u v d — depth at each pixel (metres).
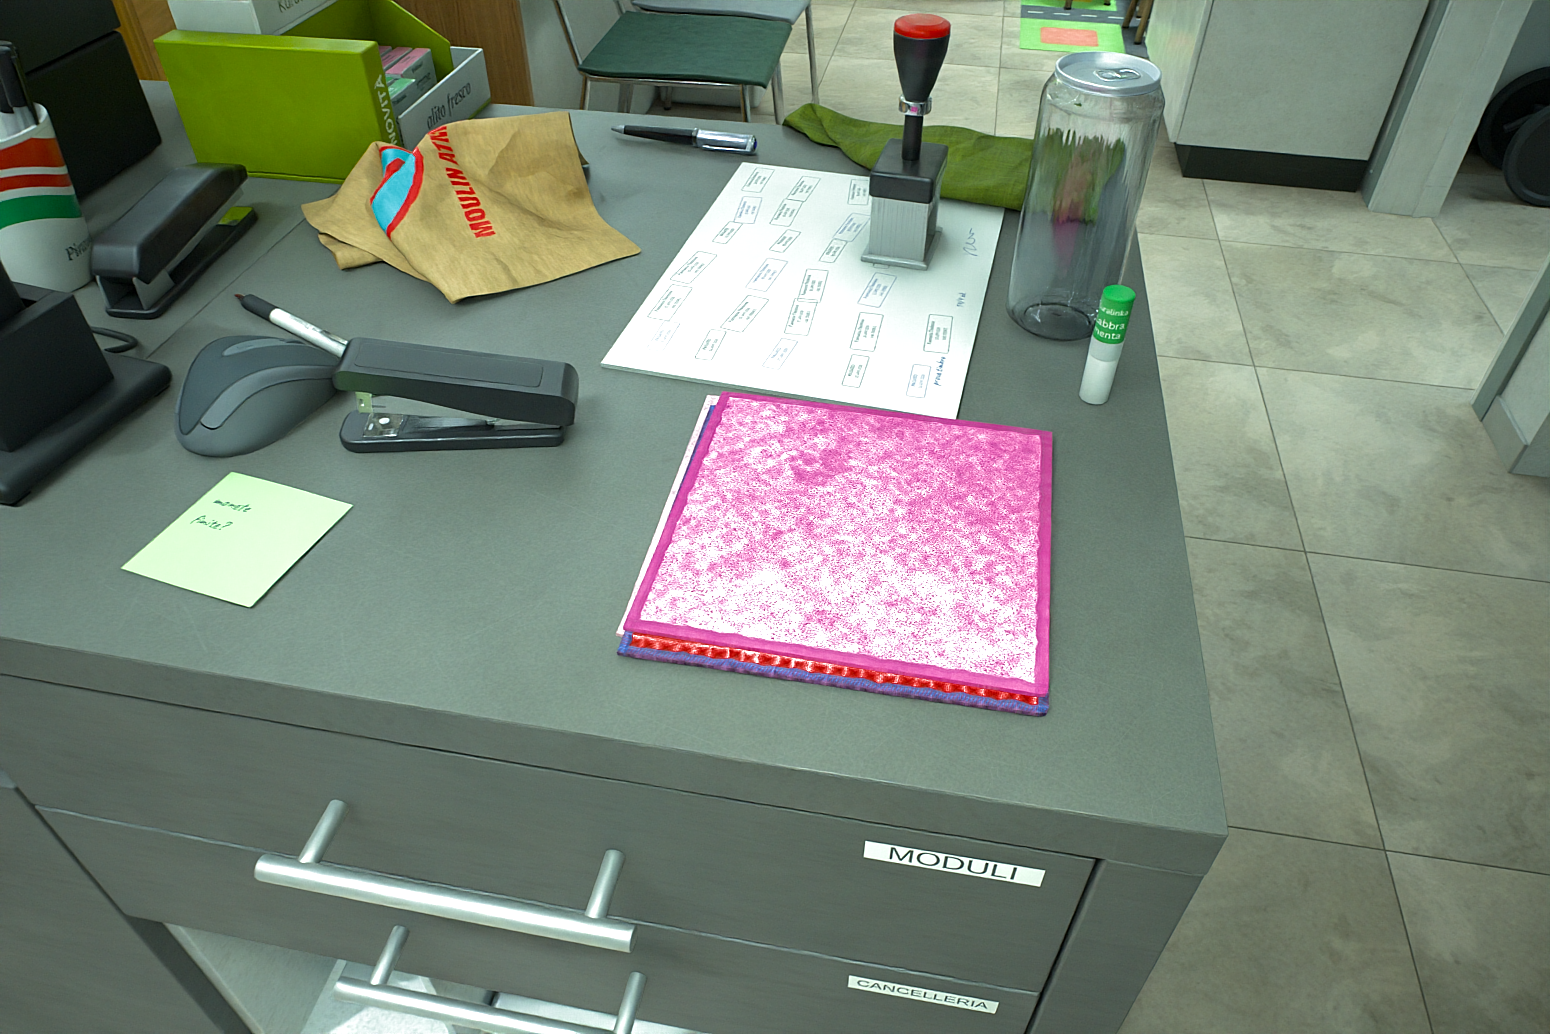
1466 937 1.322
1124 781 0.409
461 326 0.654
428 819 0.502
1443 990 1.272
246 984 0.795
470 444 0.557
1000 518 0.513
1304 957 1.304
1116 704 0.437
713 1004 0.583
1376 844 1.421
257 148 0.798
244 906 0.617
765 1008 0.574
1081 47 3.848
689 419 0.583
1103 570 0.496
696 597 0.472
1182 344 2.352
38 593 0.481
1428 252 2.689
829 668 0.445
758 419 0.572
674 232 0.748
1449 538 1.880
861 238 0.737
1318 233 2.761
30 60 0.722
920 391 0.599
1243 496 1.963
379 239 0.714
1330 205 2.887
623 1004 0.560
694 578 0.481
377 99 0.760
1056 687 0.443
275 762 0.493
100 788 0.548
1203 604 1.756
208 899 0.620
